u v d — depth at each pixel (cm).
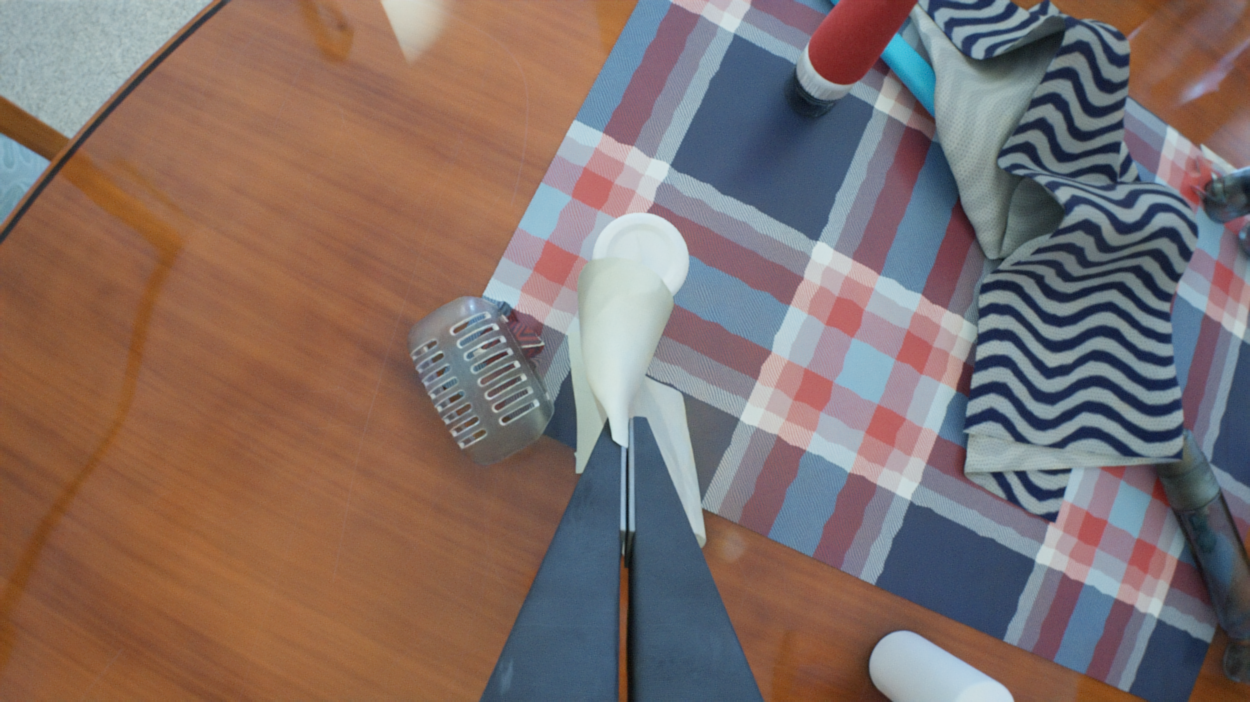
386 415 31.2
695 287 33.2
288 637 29.8
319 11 32.5
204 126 31.4
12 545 28.6
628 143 33.5
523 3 33.7
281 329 31.0
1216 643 34.7
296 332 31.1
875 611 32.7
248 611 29.7
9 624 28.2
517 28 33.5
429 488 31.1
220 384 30.5
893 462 33.4
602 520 16.7
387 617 30.4
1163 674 34.1
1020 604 33.5
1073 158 33.9
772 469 32.8
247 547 30.0
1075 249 30.8
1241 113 38.3
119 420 29.8
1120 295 34.9
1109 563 34.3
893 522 33.2
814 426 33.2
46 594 28.6
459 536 31.1
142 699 28.7
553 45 33.6
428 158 32.5
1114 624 34.0
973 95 32.5
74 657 28.5
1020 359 33.6
